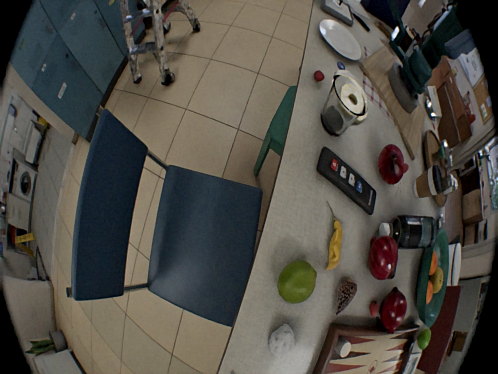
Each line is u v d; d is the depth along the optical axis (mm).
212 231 552
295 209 302
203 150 1124
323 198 305
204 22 1421
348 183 293
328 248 287
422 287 204
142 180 1090
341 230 275
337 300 256
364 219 295
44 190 1095
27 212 850
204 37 1362
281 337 230
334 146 326
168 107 1203
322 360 226
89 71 873
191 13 1195
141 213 1044
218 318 495
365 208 286
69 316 800
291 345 231
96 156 272
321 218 298
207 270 527
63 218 1024
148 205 1055
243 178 1084
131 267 968
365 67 362
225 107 1188
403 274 263
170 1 1598
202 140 1139
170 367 826
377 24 444
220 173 1092
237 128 1152
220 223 557
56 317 743
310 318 262
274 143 691
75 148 1182
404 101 321
